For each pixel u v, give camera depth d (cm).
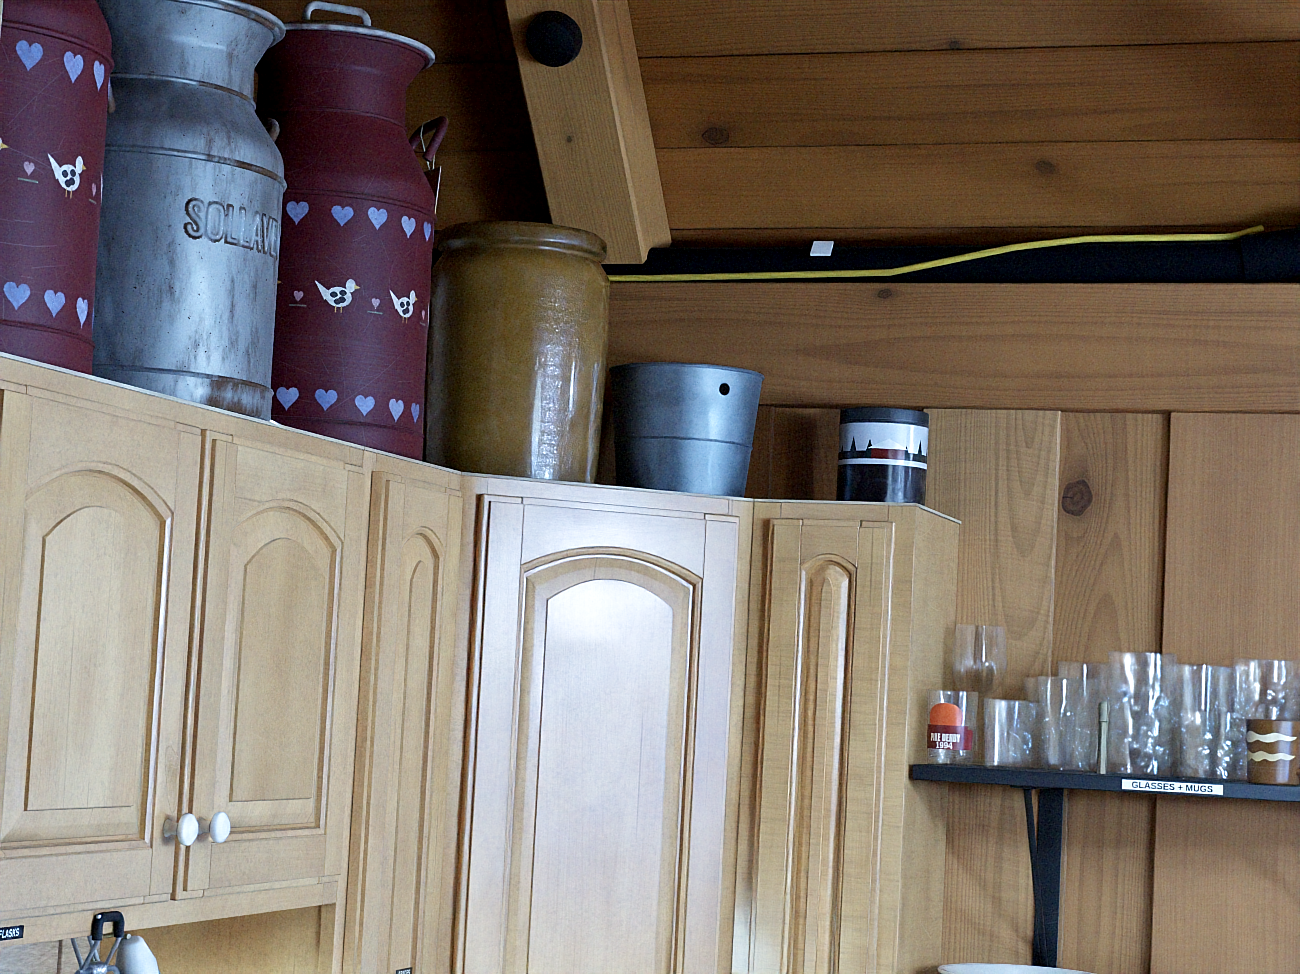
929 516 365.1
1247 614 371.2
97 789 253.3
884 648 353.8
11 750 240.0
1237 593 371.9
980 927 378.5
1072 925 376.4
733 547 358.6
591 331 359.7
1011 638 380.9
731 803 358.9
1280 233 372.5
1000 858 378.5
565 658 346.6
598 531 349.5
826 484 393.1
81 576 249.5
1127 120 379.7
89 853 252.0
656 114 399.9
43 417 242.2
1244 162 378.9
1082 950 375.7
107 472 254.5
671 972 352.5
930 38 380.5
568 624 347.0
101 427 252.1
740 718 360.1
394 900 321.4
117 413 256.0
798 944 353.7
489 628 341.7
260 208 285.9
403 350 326.4
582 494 350.9
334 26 324.3
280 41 327.3
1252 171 379.4
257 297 285.6
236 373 282.4
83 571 249.8
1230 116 375.1
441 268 360.6
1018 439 383.2
